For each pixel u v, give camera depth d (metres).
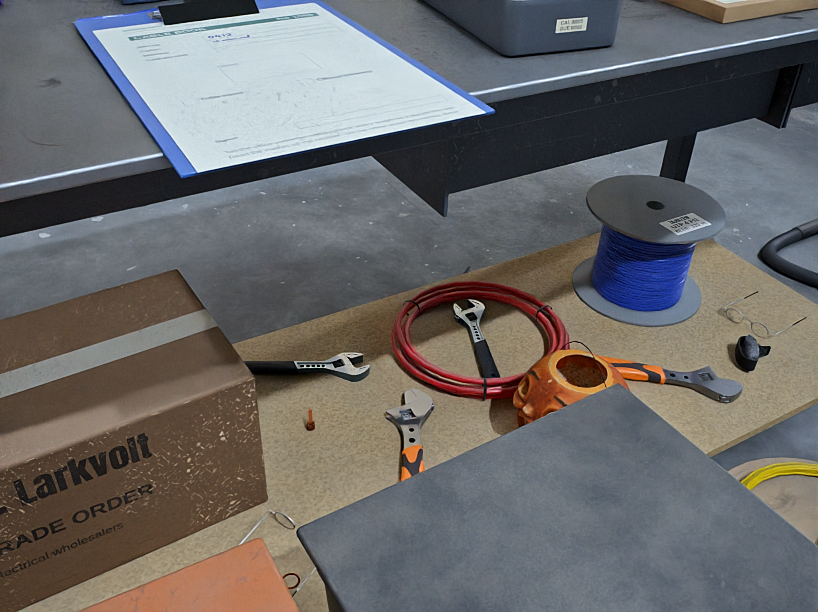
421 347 1.495
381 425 1.325
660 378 1.416
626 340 1.530
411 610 0.641
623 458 0.784
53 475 0.944
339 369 1.413
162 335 1.105
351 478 1.229
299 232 2.165
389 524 0.711
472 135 0.778
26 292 1.904
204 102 0.562
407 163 0.828
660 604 0.651
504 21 0.653
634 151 2.653
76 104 0.564
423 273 2.019
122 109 0.558
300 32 0.694
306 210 2.264
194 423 1.025
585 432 0.811
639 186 1.622
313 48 0.661
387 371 1.437
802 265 2.103
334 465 1.250
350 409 1.354
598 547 0.696
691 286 1.676
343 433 1.307
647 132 0.905
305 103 0.566
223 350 1.082
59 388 1.013
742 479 1.141
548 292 1.654
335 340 1.505
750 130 2.830
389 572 0.670
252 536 1.136
